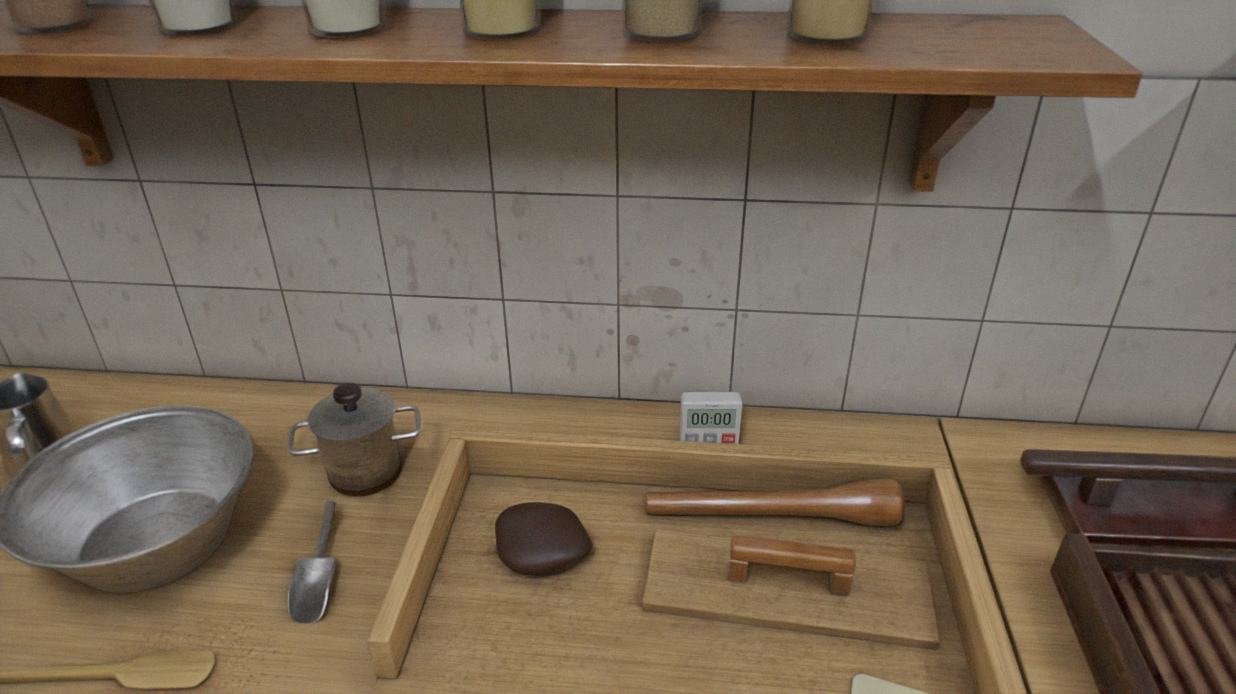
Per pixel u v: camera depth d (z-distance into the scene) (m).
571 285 1.106
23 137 1.073
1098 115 0.922
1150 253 1.000
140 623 0.891
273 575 0.942
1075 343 1.075
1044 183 0.968
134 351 1.244
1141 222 0.981
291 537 0.988
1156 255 1.001
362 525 1.003
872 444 1.110
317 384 1.235
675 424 1.149
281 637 0.874
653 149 0.995
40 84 0.951
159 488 1.044
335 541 0.982
